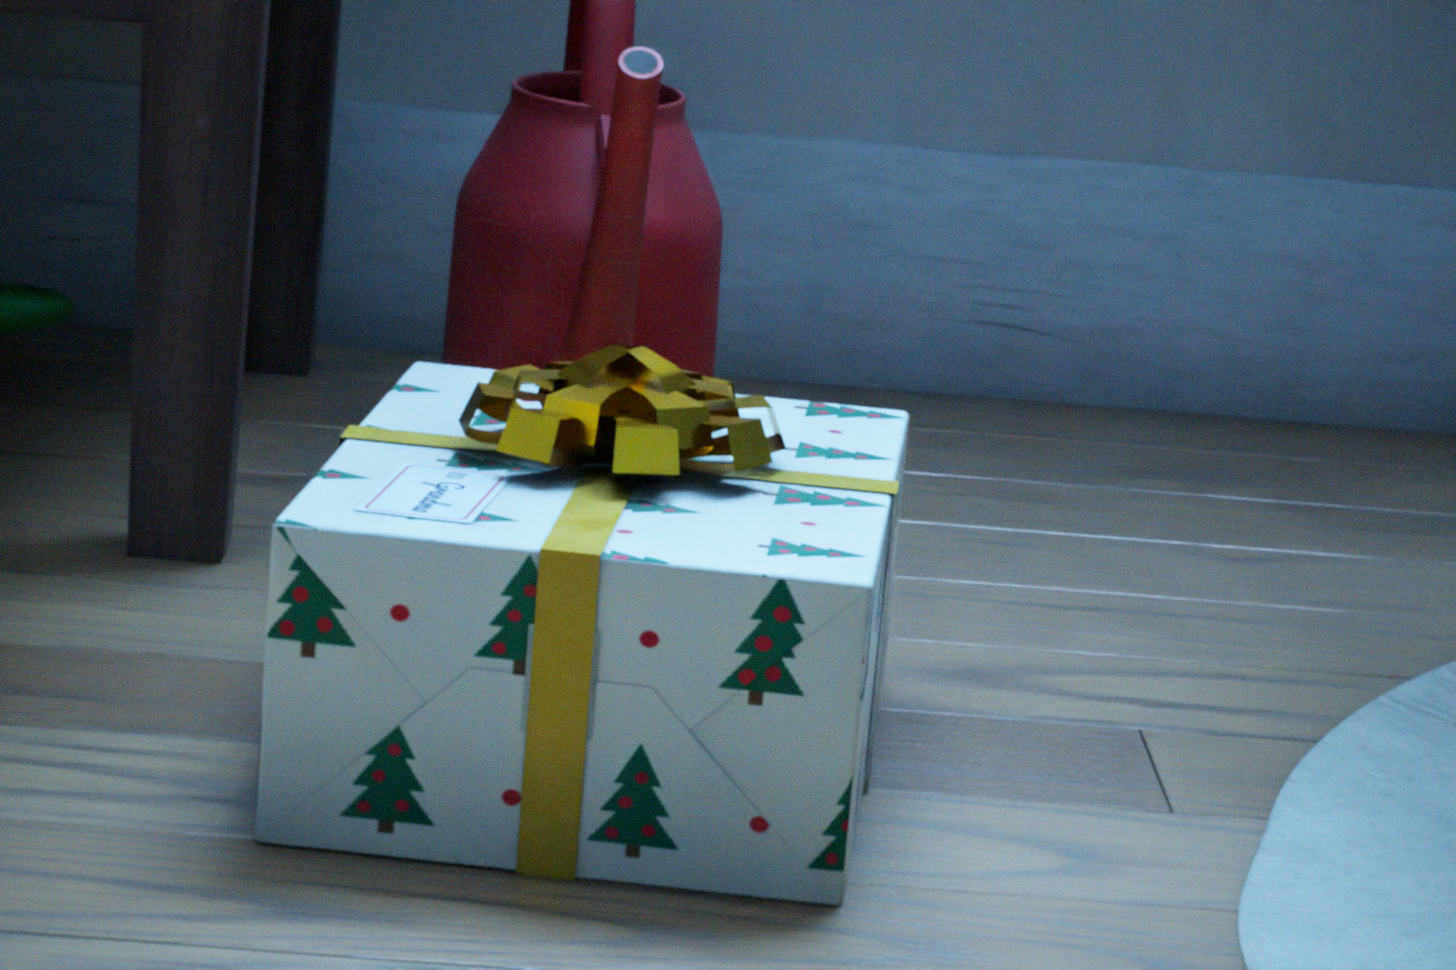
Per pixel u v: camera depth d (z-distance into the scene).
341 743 1.005
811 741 0.993
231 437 1.283
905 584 1.338
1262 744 1.183
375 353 1.647
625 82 1.230
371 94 1.637
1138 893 1.035
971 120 1.644
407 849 1.010
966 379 1.663
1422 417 1.671
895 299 1.655
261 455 1.445
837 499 1.070
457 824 1.007
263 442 1.466
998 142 1.646
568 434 1.061
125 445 1.442
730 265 1.650
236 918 0.958
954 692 1.211
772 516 1.044
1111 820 1.096
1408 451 1.629
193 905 0.964
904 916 1.001
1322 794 1.131
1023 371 1.663
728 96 1.640
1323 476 1.566
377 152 1.638
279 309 1.581
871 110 1.642
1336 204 1.651
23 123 1.632
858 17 1.633
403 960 0.940
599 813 1.002
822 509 1.057
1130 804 1.112
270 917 0.961
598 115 1.403
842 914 0.999
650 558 0.988
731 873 1.003
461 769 1.003
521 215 1.399
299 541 0.993
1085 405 1.666
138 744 1.088
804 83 1.639
